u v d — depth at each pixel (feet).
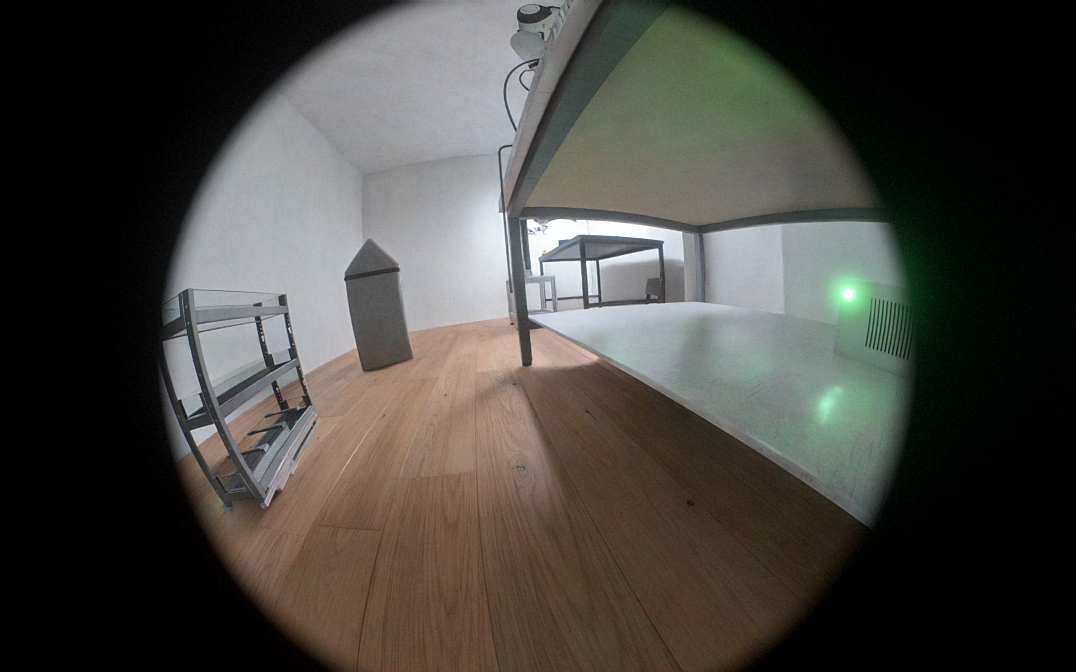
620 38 0.343
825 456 0.280
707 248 5.144
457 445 1.836
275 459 1.047
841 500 0.164
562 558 0.856
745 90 0.439
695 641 0.310
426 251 9.165
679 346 1.377
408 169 7.814
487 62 3.125
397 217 8.374
